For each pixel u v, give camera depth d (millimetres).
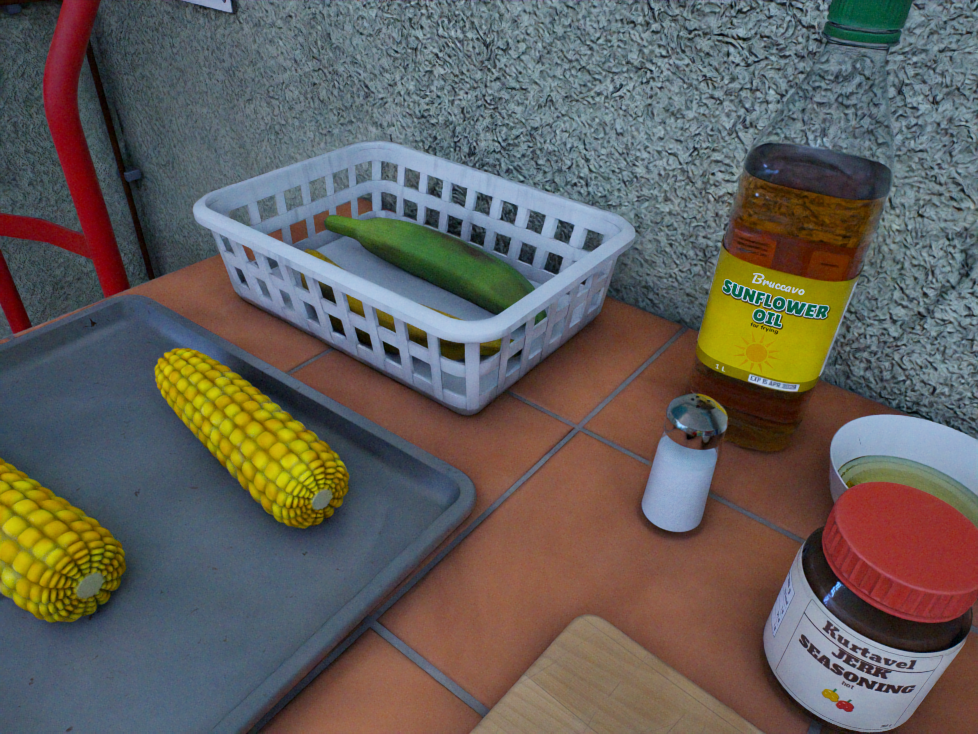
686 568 404
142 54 957
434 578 391
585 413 511
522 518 429
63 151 612
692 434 377
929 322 497
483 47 620
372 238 632
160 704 326
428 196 675
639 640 366
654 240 604
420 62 670
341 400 511
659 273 615
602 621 348
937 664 288
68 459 448
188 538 402
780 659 332
